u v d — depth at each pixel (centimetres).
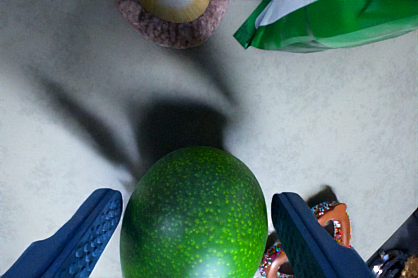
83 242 6.9
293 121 14.4
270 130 14.2
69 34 10.3
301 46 10.0
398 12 5.6
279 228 9.2
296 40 9.6
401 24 5.9
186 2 9.5
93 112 11.6
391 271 140.4
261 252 8.8
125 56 11.1
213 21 9.6
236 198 8.3
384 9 5.8
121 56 11.1
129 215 9.1
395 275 138.1
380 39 7.6
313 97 14.2
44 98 10.9
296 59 13.2
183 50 11.7
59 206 12.7
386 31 6.5
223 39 11.9
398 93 15.7
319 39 8.3
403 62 15.0
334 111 14.9
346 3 6.6
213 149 10.2
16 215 12.3
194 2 9.5
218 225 7.7
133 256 8.3
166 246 7.7
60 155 11.9
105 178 12.8
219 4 9.3
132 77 11.5
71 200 12.8
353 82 14.5
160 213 8.1
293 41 9.8
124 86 11.6
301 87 13.8
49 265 5.8
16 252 13.0
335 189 17.1
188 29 9.4
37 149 11.5
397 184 18.6
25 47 10.1
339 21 7.2
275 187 15.7
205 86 12.5
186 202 8.0
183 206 8.0
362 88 14.8
